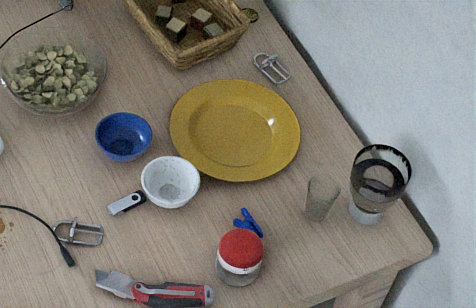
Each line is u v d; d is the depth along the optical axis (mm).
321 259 1407
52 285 1336
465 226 1388
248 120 1542
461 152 1343
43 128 1495
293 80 1610
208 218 1429
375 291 1536
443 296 1499
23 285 1331
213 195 1454
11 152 1462
